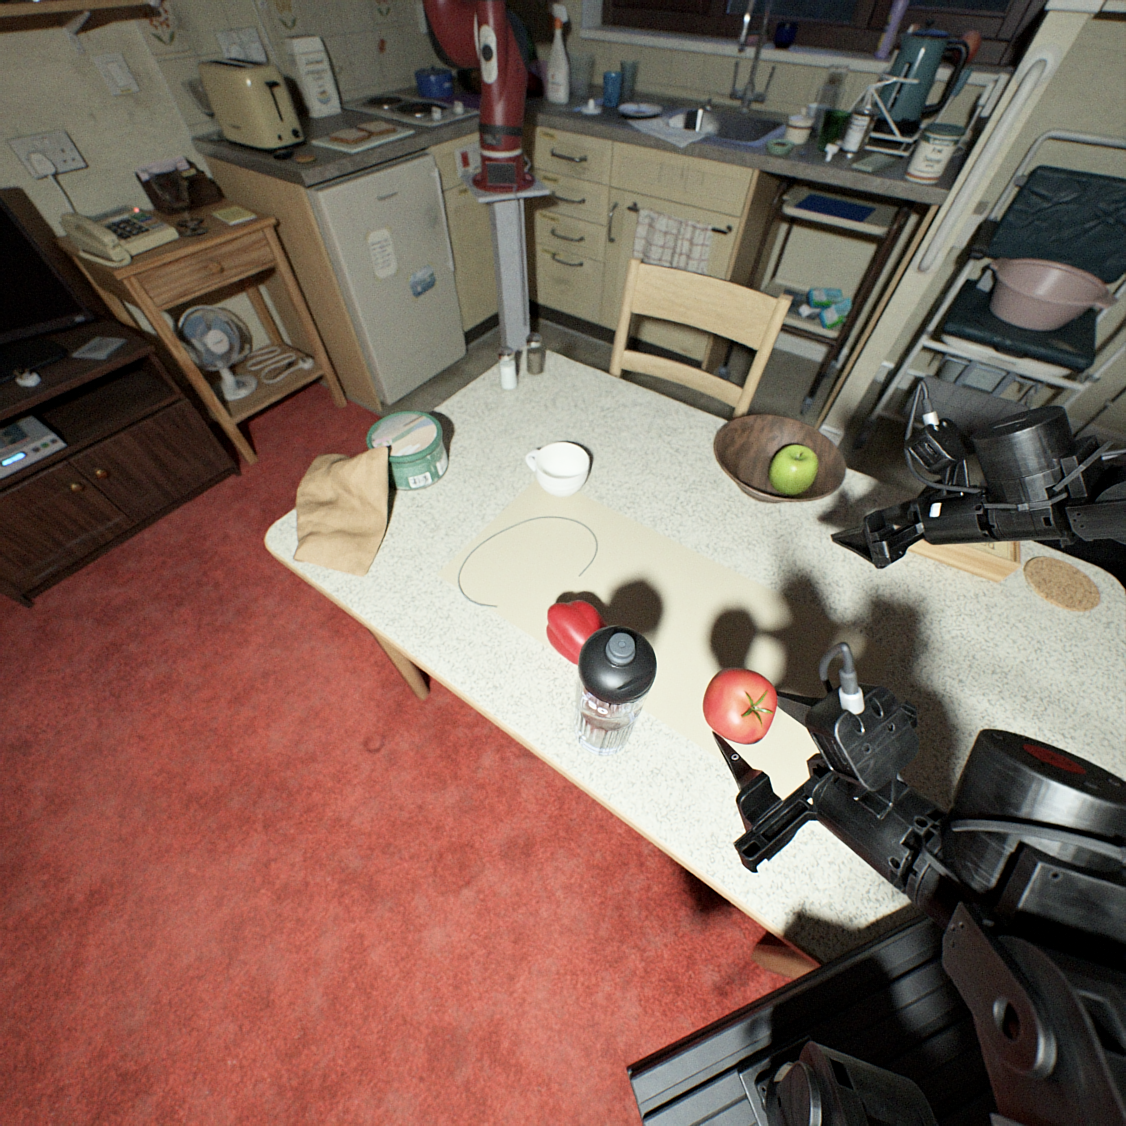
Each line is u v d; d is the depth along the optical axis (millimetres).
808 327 1916
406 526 792
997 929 218
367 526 778
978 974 209
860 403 2100
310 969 1021
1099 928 209
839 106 1754
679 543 774
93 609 1541
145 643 1471
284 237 1707
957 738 594
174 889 1102
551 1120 895
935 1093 386
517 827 1183
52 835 1164
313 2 1730
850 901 494
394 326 1944
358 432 2077
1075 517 390
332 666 1431
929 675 643
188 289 1507
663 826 534
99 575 1620
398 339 1989
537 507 819
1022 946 199
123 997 992
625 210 1951
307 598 1572
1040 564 748
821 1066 310
